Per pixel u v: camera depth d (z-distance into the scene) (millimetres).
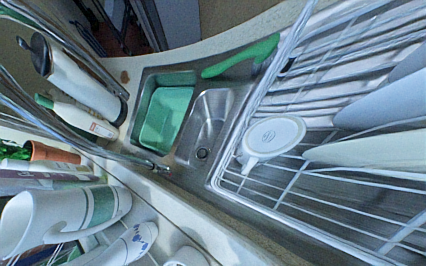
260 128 181
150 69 504
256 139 182
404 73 178
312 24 265
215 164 322
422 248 198
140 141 577
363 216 212
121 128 596
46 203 160
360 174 216
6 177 218
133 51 2127
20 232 189
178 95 510
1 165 283
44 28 183
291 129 165
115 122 584
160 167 349
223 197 299
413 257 201
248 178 259
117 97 552
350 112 163
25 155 354
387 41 231
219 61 347
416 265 200
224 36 351
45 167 307
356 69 236
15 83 147
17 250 152
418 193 202
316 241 223
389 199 207
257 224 259
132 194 276
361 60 236
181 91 480
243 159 228
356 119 170
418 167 137
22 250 157
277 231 243
